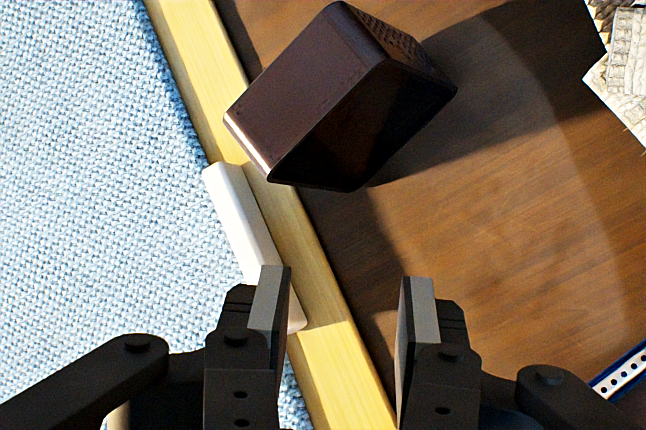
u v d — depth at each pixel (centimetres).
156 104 51.6
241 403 18.1
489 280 45.1
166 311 50.9
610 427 19.1
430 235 46.3
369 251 47.5
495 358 44.8
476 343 45.2
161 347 20.8
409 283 24.7
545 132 44.3
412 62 41.5
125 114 52.4
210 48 50.9
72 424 18.4
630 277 42.6
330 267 48.0
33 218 54.6
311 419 47.8
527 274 44.4
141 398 20.5
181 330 50.5
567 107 44.0
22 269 54.7
